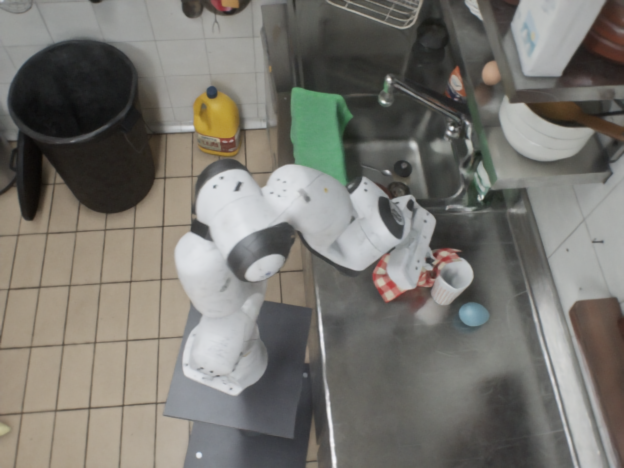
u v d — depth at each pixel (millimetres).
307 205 920
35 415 2125
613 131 975
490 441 1333
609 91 926
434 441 1328
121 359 2238
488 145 1172
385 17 1994
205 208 919
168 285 2393
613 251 1166
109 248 2462
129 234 2498
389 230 1171
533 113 1029
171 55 2377
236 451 2082
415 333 1451
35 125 2243
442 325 1464
